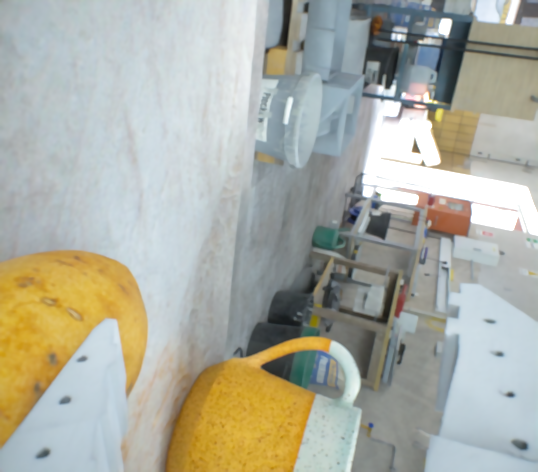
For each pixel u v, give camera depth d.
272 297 3.502
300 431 0.319
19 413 0.106
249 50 0.313
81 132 0.180
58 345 0.115
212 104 0.278
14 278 0.123
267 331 3.154
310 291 4.743
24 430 0.081
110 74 0.188
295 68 2.264
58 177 0.173
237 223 0.368
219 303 0.360
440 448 0.061
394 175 9.351
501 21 9.433
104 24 0.180
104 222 0.204
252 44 0.315
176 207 0.262
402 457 3.312
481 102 3.783
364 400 3.722
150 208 0.237
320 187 4.342
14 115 0.151
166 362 0.294
